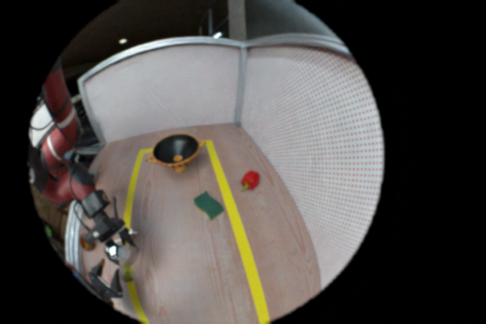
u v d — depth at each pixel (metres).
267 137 0.565
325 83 0.147
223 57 0.531
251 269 0.214
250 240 0.299
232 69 0.598
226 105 0.792
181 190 0.464
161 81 0.578
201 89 0.676
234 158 0.604
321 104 0.199
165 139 0.539
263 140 0.608
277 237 0.287
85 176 0.186
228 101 0.771
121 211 0.361
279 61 0.300
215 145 0.689
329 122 0.187
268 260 0.226
